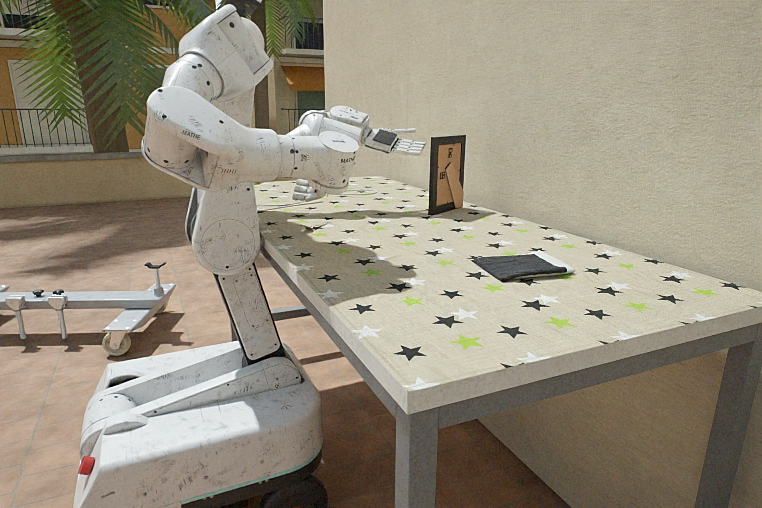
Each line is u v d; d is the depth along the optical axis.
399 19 2.113
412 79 2.068
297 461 1.287
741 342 0.874
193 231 1.209
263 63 1.004
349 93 2.705
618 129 1.197
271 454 1.247
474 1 1.642
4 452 1.703
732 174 0.974
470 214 1.555
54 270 3.552
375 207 1.652
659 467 1.196
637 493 1.262
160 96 0.789
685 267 1.082
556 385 0.710
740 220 0.970
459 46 1.745
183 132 0.782
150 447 1.145
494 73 1.590
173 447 1.149
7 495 1.517
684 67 1.037
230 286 1.304
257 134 0.866
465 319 0.794
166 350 2.413
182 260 3.796
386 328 0.760
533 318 0.799
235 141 0.819
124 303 2.496
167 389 1.420
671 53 1.059
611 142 1.219
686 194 1.062
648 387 1.199
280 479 1.279
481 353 0.685
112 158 5.890
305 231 1.335
